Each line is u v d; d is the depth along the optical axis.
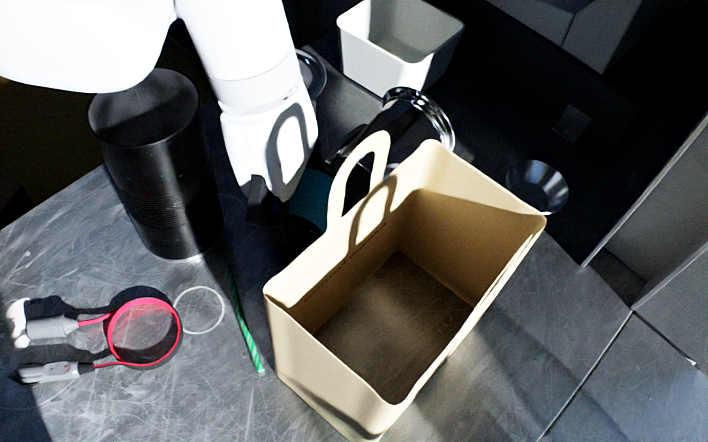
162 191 0.480
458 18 0.792
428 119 0.614
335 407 0.448
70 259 0.580
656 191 0.544
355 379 0.354
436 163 0.482
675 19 0.790
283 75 0.415
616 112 0.685
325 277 0.472
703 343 0.546
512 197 0.440
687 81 0.861
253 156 0.452
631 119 0.674
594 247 0.644
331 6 1.821
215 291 0.576
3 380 0.498
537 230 0.443
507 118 0.759
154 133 0.549
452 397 0.534
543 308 0.598
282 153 0.463
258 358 0.534
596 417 0.531
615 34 0.630
